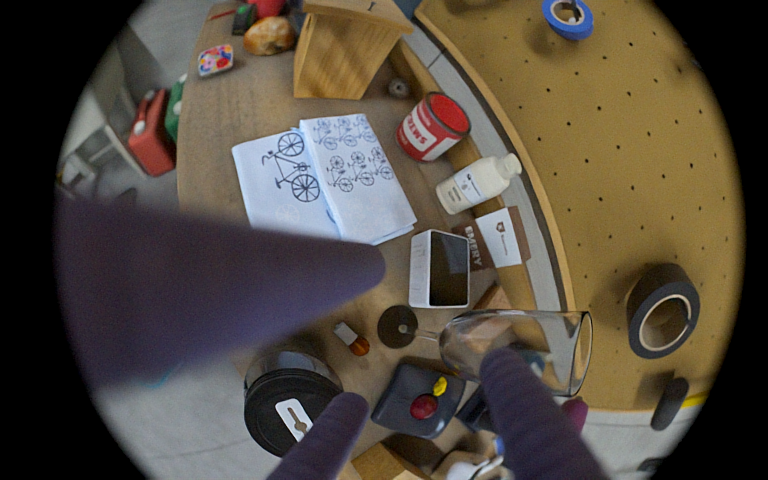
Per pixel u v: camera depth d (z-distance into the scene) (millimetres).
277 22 195
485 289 357
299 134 241
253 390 85
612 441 159
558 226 255
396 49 353
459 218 359
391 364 246
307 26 187
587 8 61
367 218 257
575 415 149
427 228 320
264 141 216
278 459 606
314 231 227
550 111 203
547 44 153
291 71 260
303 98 263
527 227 321
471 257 316
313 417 96
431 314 292
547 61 168
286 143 230
